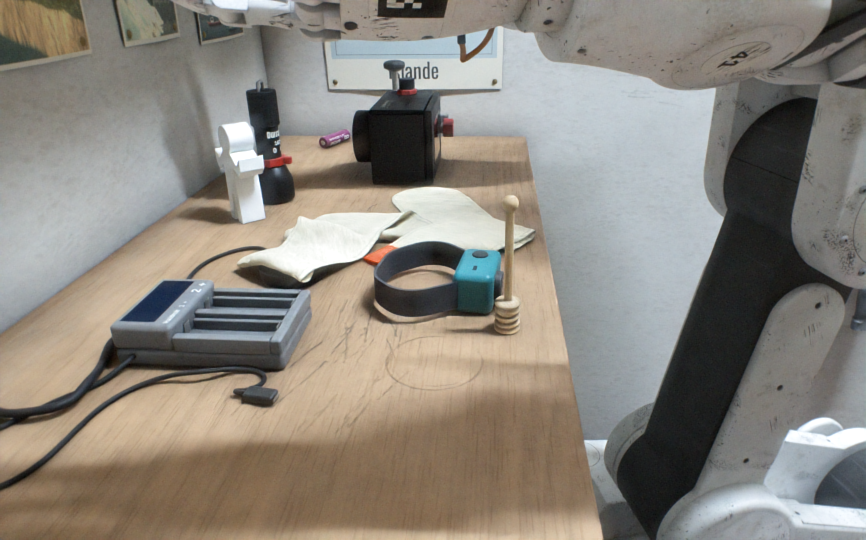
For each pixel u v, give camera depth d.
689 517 0.707
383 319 0.509
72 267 0.588
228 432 0.385
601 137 1.079
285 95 1.092
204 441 0.378
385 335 0.487
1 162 0.500
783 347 0.640
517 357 0.455
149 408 0.408
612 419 1.342
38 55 0.531
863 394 1.263
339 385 0.428
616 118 1.063
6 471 0.357
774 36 0.259
